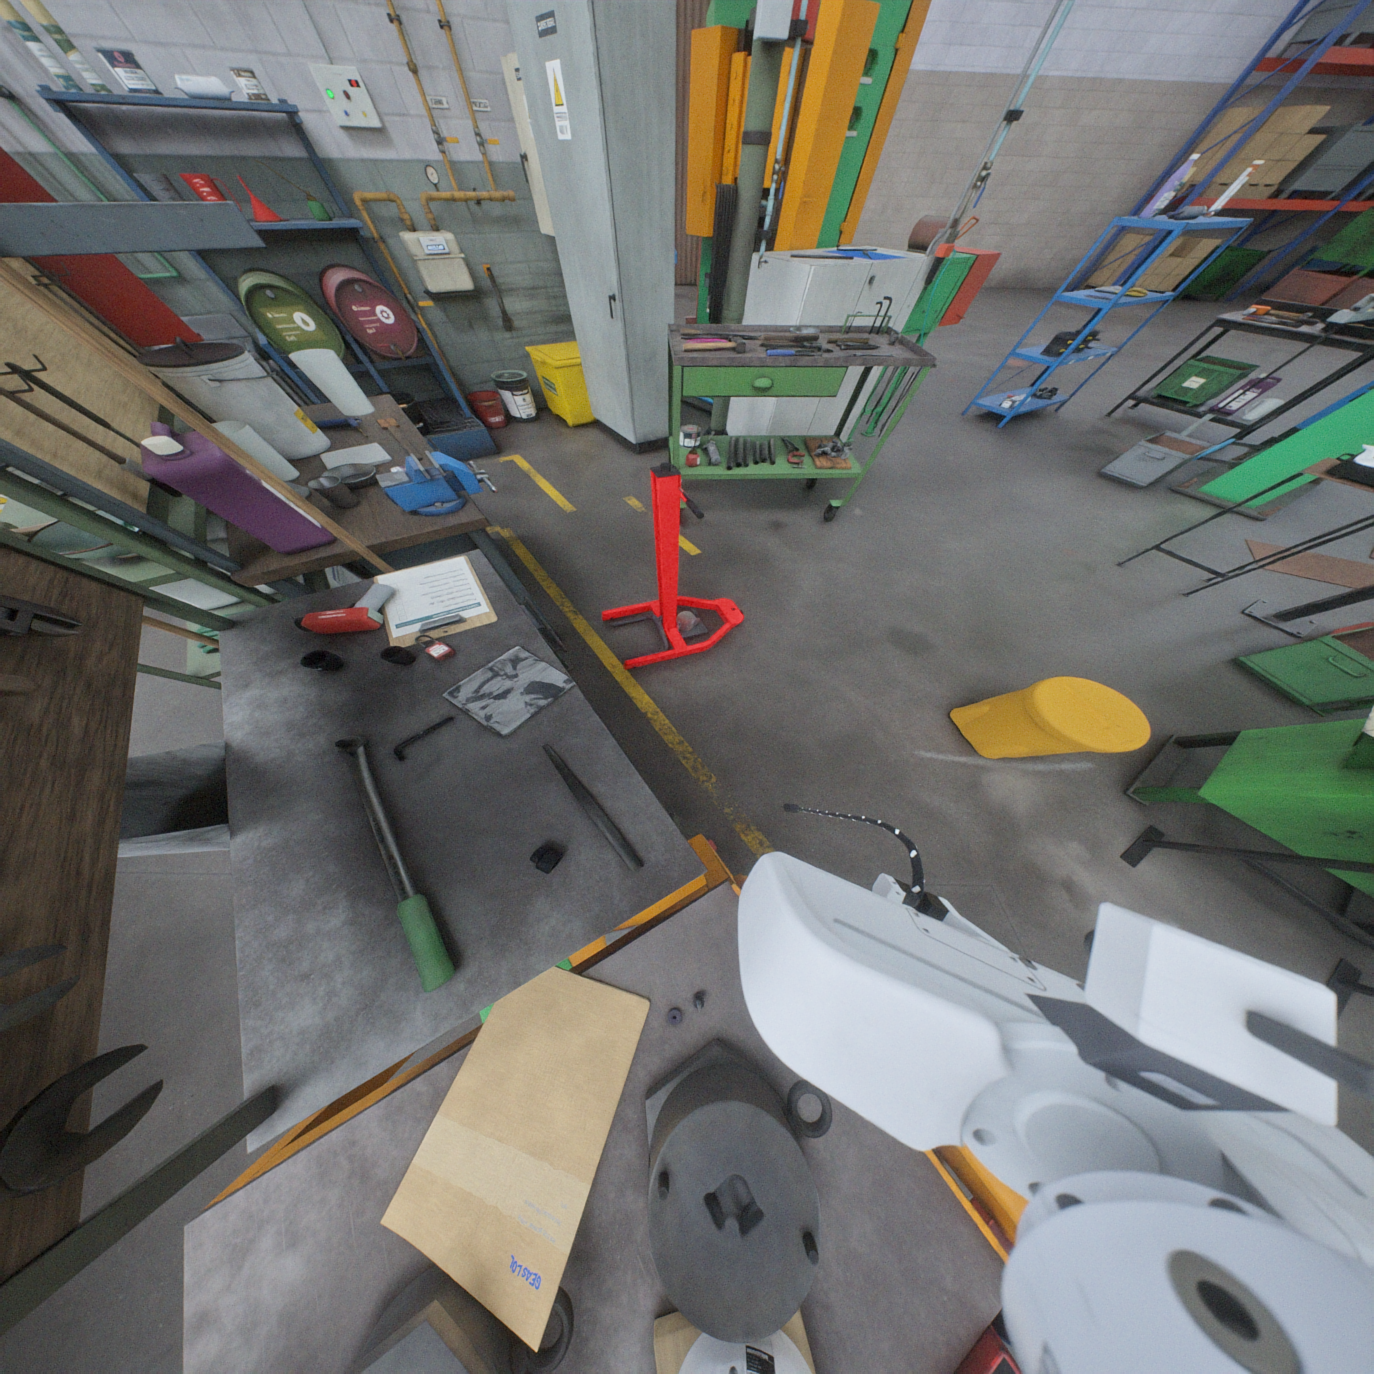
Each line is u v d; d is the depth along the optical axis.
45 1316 0.715
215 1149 0.321
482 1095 0.417
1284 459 2.272
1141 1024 0.083
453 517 0.934
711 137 1.981
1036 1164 0.096
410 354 2.238
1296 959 1.073
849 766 1.394
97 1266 0.748
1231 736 1.310
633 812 0.538
